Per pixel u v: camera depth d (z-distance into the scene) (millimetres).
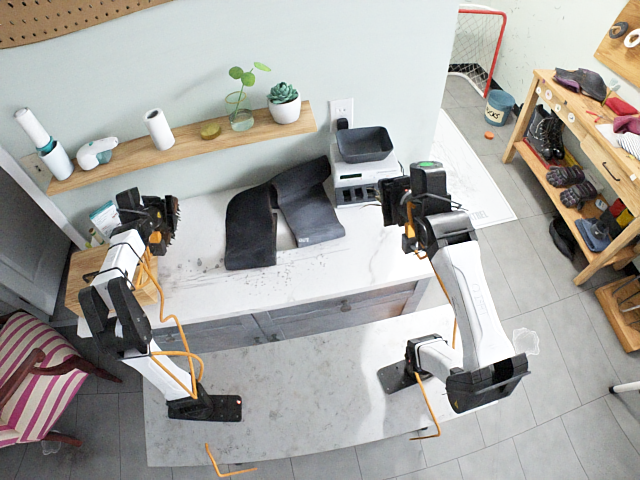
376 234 1000
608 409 1365
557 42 1940
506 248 1968
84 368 1315
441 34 795
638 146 1280
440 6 726
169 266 977
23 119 642
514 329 1682
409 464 1359
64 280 2007
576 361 1530
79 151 791
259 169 1090
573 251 1893
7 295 1522
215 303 904
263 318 1007
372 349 860
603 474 1219
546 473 1245
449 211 551
